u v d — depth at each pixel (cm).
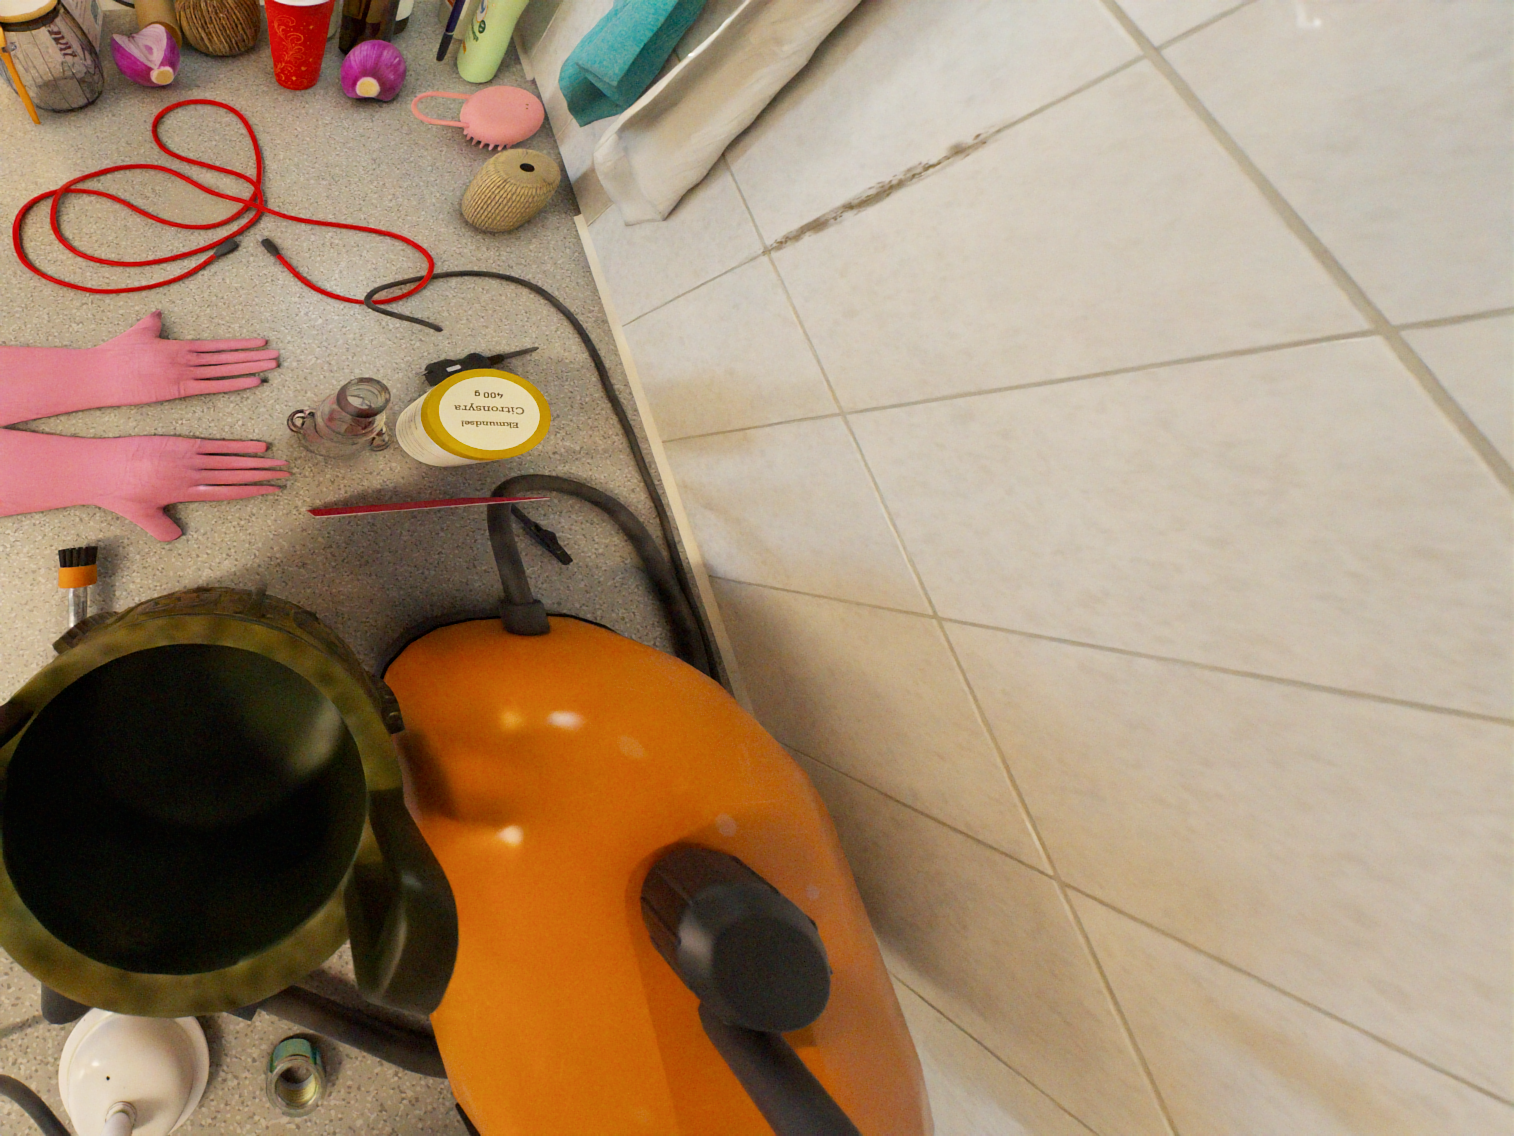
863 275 27.7
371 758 20.6
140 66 50.6
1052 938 23.3
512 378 33.9
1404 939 15.6
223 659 30.7
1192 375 18.1
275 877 23.5
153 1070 29.3
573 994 19.1
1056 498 21.7
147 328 44.8
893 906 29.7
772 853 20.4
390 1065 31.8
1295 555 16.6
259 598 24.4
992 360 23.1
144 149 53.0
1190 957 19.6
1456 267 13.9
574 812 20.9
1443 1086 15.3
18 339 46.2
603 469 43.7
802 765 34.4
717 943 16.8
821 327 30.1
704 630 39.3
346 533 41.6
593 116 46.1
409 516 42.1
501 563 33.0
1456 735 14.6
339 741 28.5
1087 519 20.9
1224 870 18.6
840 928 19.9
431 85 56.5
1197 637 18.6
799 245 30.8
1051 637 22.3
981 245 23.1
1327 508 16.0
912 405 26.2
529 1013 19.4
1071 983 22.8
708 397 38.5
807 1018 16.3
